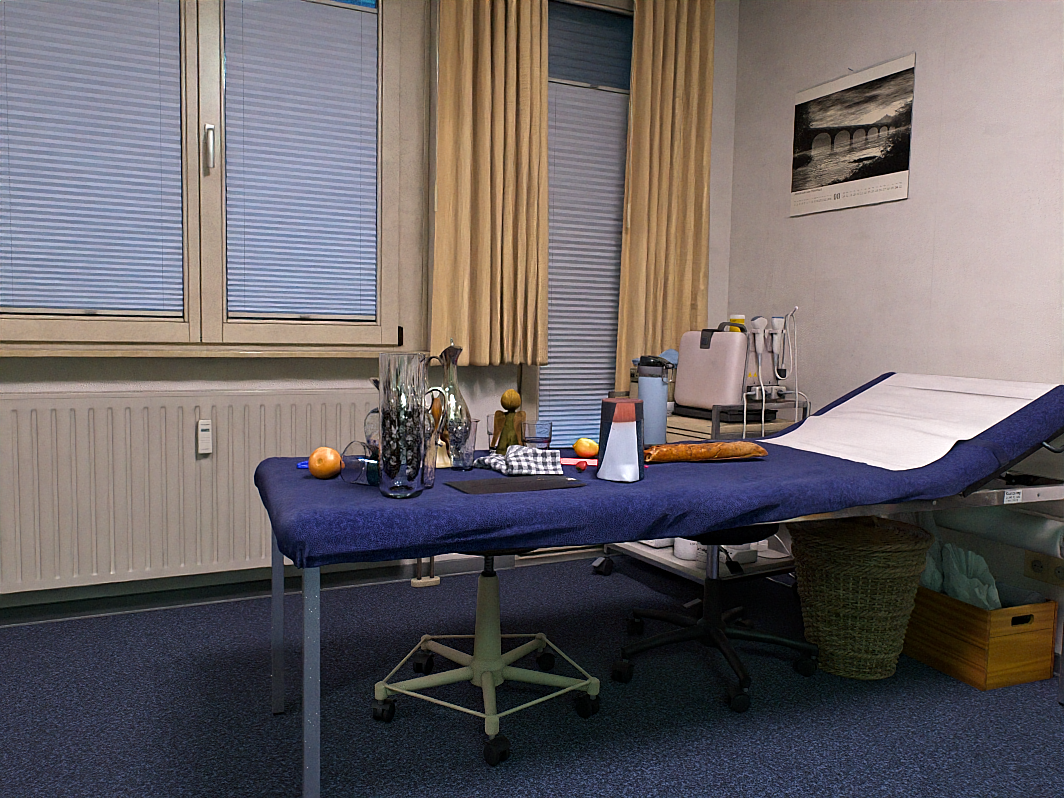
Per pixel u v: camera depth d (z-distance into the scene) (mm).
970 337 2657
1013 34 2511
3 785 1739
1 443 2476
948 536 2740
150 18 2754
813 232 3262
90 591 2728
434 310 3021
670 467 1995
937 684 2336
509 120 3048
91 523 2601
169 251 2829
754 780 1817
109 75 2716
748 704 2132
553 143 3417
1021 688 2320
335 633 2629
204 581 2878
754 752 1938
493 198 3059
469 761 1872
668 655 2505
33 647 2469
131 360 2725
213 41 2827
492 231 3074
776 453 2257
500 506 1555
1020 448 2036
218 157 2862
